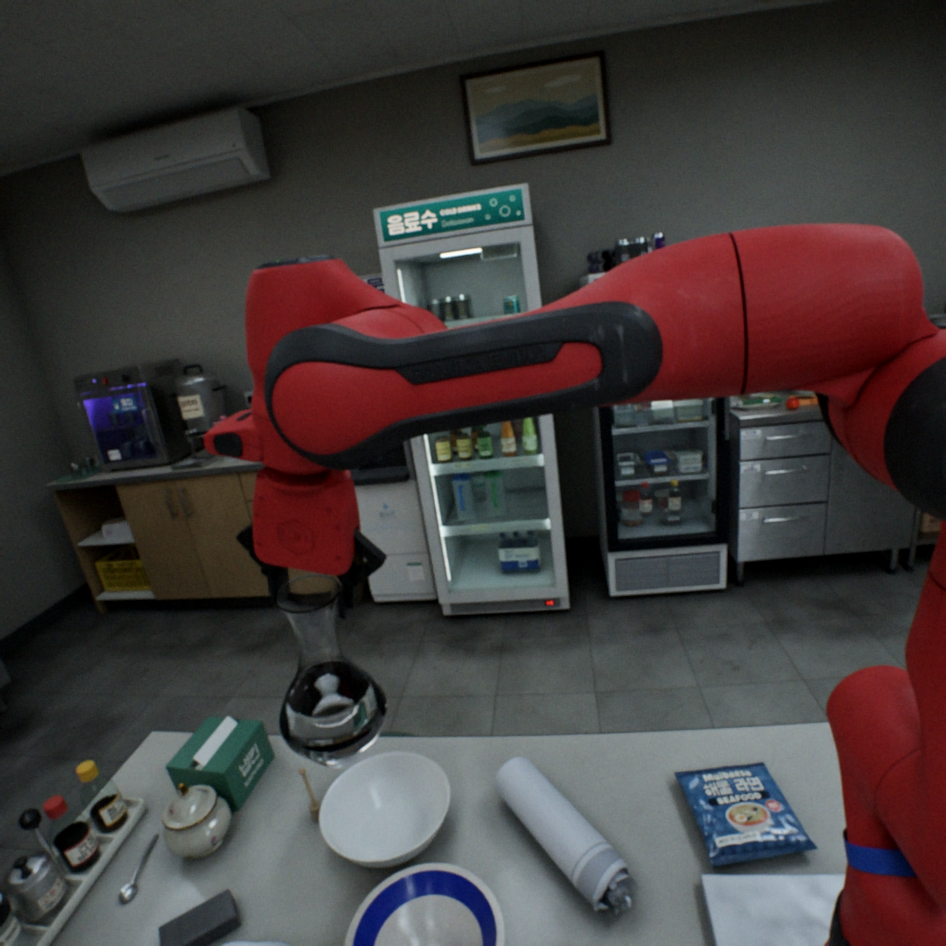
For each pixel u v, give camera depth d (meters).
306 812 0.894
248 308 0.432
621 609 2.682
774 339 0.315
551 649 2.459
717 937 0.615
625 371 0.315
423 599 2.982
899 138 2.434
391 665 2.499
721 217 2.654
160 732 1.125
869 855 0.453
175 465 2.914
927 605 0.380
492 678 2.322
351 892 0.750
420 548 2.867
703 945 0.623
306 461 0.476
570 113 2.578
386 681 2.392
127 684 2.577
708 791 0.795
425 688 2.314
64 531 3.443
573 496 3.220
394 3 2.026
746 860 0.698
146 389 2.874
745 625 2.408
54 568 3.340
